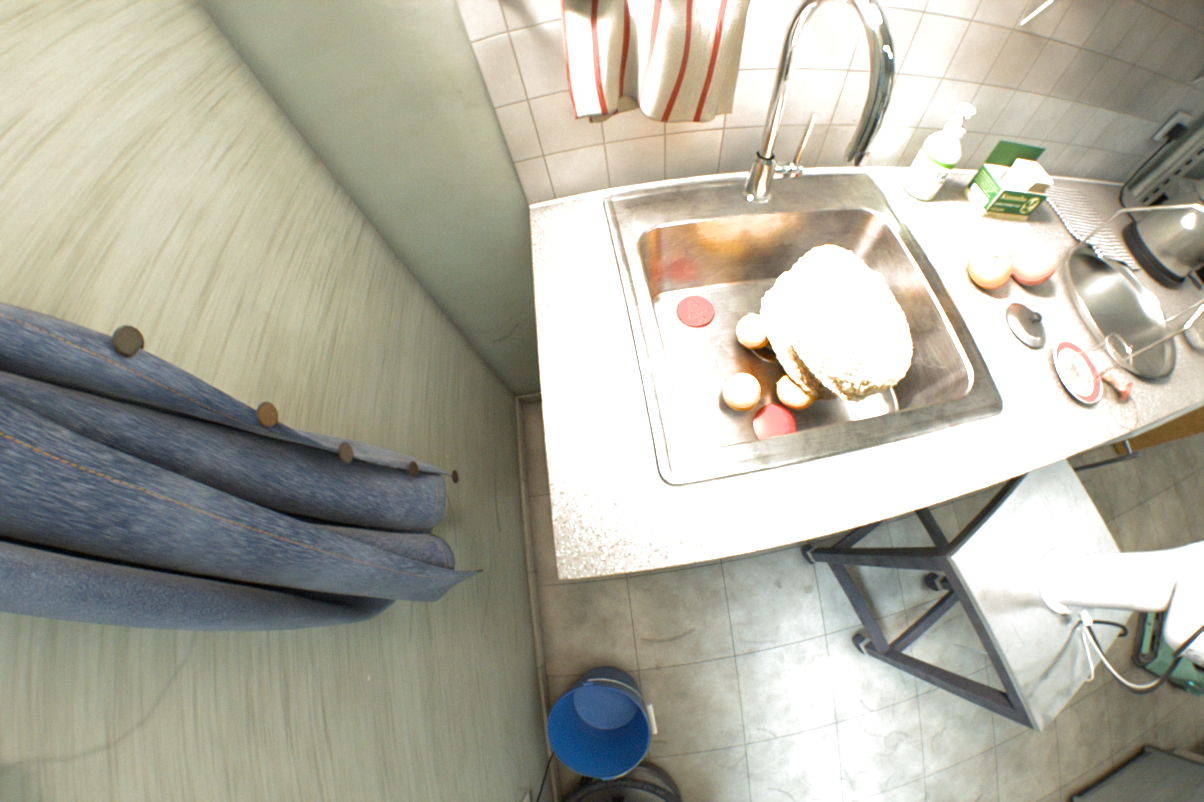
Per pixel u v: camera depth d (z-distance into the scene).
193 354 0.270
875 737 0.842
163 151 0.222
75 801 0.081
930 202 0.514
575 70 0.374
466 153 0.518
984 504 1.034
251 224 0.344
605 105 0.407
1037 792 0.575
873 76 0.225
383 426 0.592
